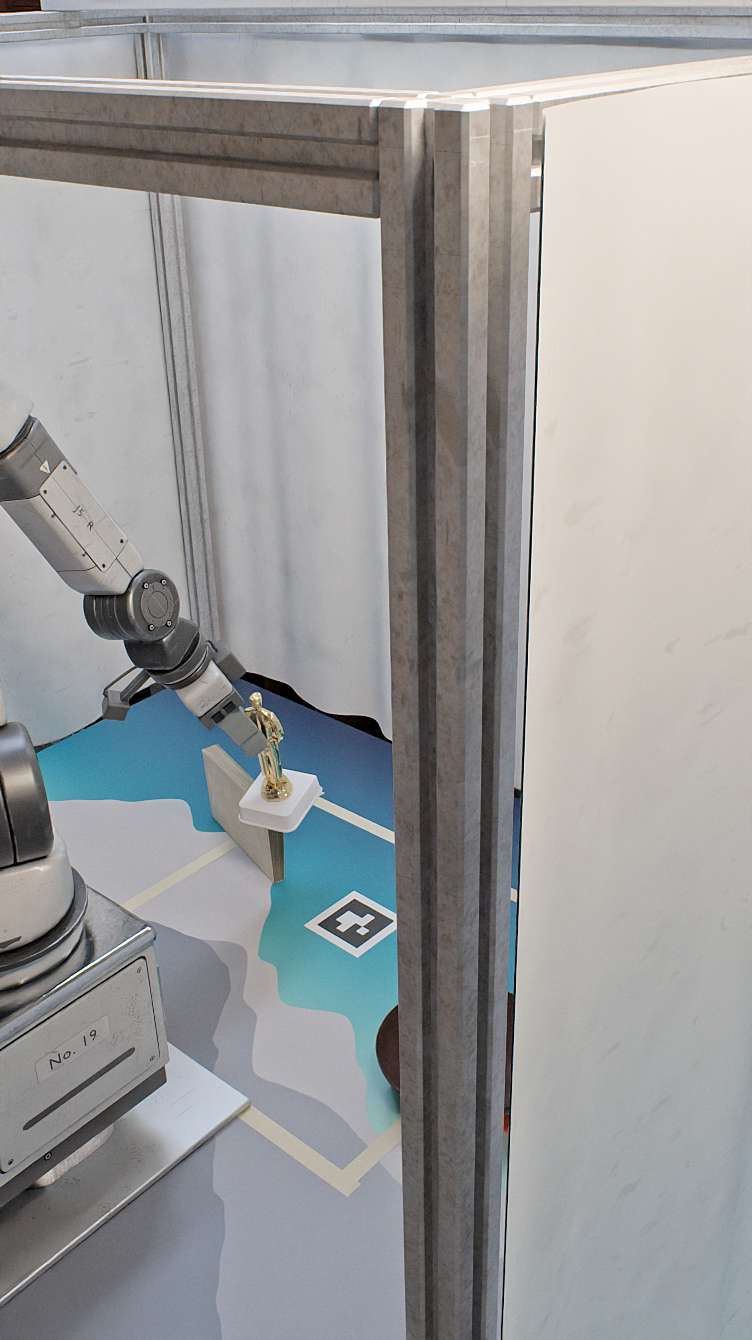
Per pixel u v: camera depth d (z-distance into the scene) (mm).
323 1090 1304
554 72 1339
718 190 393
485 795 433
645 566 438
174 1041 1369
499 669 409
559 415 355
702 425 432
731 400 440
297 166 365
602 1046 546
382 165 341
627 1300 667
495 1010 477
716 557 469
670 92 360
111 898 1584
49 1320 1084
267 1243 1147
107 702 1366
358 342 1680
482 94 351
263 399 1835
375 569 1802
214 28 1560
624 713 460
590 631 412
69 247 1702
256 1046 1360
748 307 428
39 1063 1085
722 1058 632
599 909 495
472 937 447
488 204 336
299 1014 1401
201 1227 1163
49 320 1707
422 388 367
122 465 1877
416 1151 508
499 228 347
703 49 1239
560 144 316
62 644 1869
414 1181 517
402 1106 503
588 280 349
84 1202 1178
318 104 348
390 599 401
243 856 1654
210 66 1662
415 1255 539
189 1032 1380
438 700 404
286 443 1816
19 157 441
